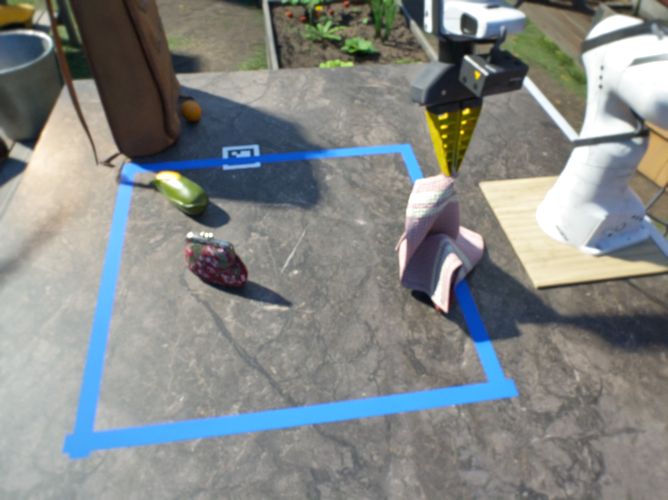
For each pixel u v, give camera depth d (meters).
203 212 0.982
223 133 1.176
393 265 0.903
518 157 1.153
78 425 0.674
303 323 0.807
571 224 0.922
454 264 0.752
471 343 0.792
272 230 0.954
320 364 0.756
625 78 0.730
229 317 0.810
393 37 2.587
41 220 0.950
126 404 0.698
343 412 0.703
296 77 1.379
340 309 0.830
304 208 1.001
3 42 1.515
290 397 0.717
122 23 0.896
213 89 1.318
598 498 0.631
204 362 0.751
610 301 0.862
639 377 0.758
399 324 0.813
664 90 0.674
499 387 0.739
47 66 1.435
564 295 0.868
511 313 0.837
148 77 0.986
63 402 0.696
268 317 0.813
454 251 0.806
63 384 0.715
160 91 1.035
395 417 0.701
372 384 0.736
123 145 1.057
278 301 0.837
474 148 1.171
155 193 1.017
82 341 0.767
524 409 0.716
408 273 0.863
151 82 0.994
